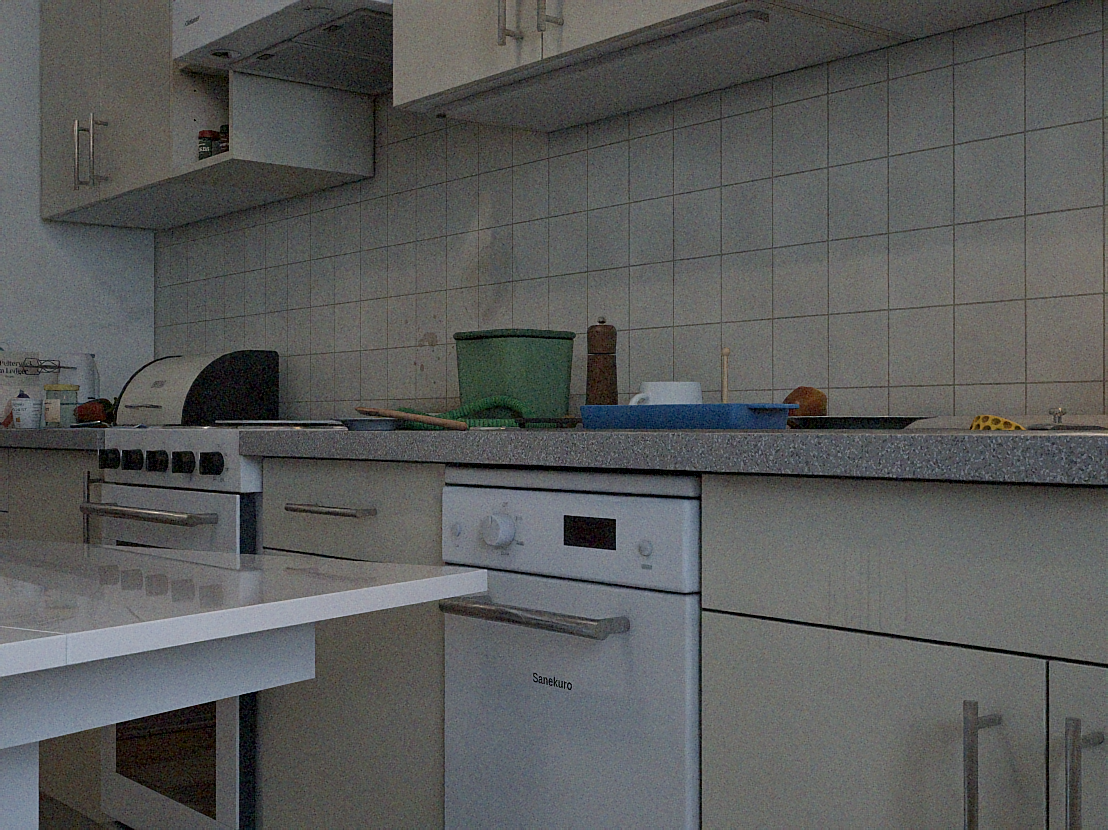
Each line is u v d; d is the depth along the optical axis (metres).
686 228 2.311
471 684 1.776
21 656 1.098
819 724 1.357
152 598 1.370
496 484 1.743
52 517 2.930
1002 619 1.203
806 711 1.369
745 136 2.211
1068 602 1.156
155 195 3.290
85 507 2.539
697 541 1.490
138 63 3.193
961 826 1.234
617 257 2.440
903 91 1.980
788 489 1.388
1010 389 1.847
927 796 1.261
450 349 2.824
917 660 1.270
